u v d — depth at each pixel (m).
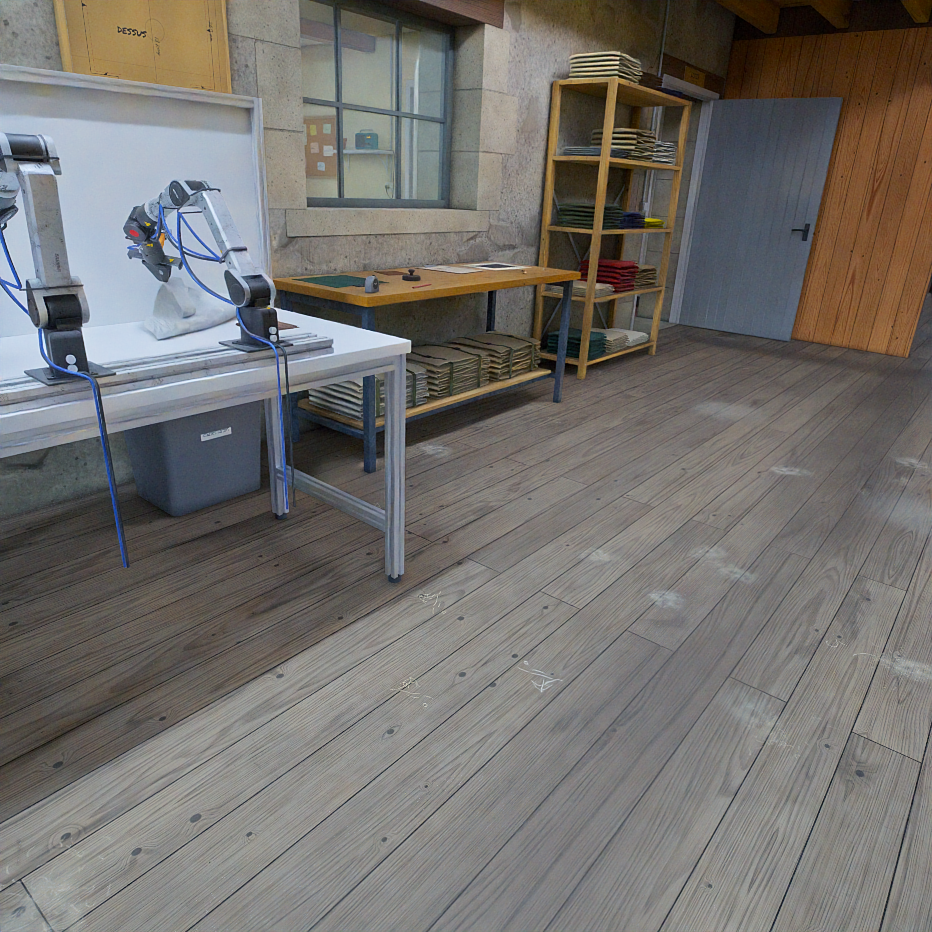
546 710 1.741
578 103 4.667
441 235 3.979
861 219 6.015
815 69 5.920
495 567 2.387
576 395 4.445
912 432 4.052
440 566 2.376
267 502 2.779
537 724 1.694
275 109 2.947
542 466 3.278
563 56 4.397
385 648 1.944
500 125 4.107
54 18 2.238
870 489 3.200
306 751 1.578
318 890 1.267
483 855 1.351
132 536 2.468
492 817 1.435
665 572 2.407
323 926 1.205
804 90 6.017
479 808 1.455
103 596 2.112
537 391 4.490
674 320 7.145
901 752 1.654
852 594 2.325
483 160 4.076
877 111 5.723
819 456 3.587
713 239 6.644
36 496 2.624
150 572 2.252
